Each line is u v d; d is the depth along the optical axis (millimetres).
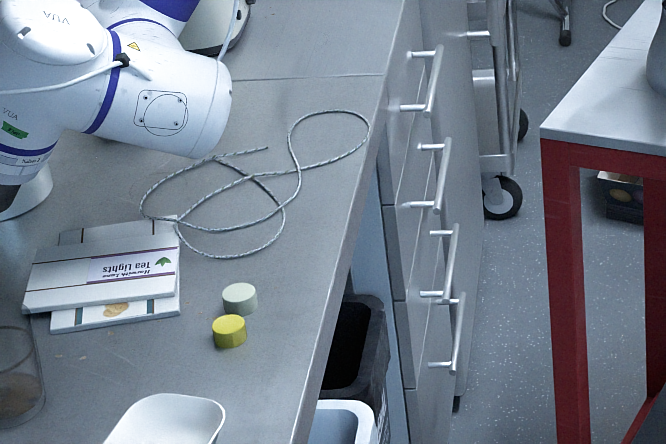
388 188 1971
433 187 2387
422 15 2307
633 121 1851
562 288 1980
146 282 1504
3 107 1391
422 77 2289
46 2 1397
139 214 1646
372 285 2054
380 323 1971
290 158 1710
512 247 3144
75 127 1428
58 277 1532
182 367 1402
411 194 2137
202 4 1917
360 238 2016
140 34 1481
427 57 2174
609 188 3119
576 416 2083
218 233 1593
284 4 2076
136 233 1599
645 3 2128
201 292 1503
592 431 2630
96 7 1557
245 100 1846
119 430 1292
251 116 1808
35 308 1491
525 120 3464
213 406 1303
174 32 1551
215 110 1452
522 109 3642
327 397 1856
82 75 1390
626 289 2971
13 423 1361
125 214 1649
